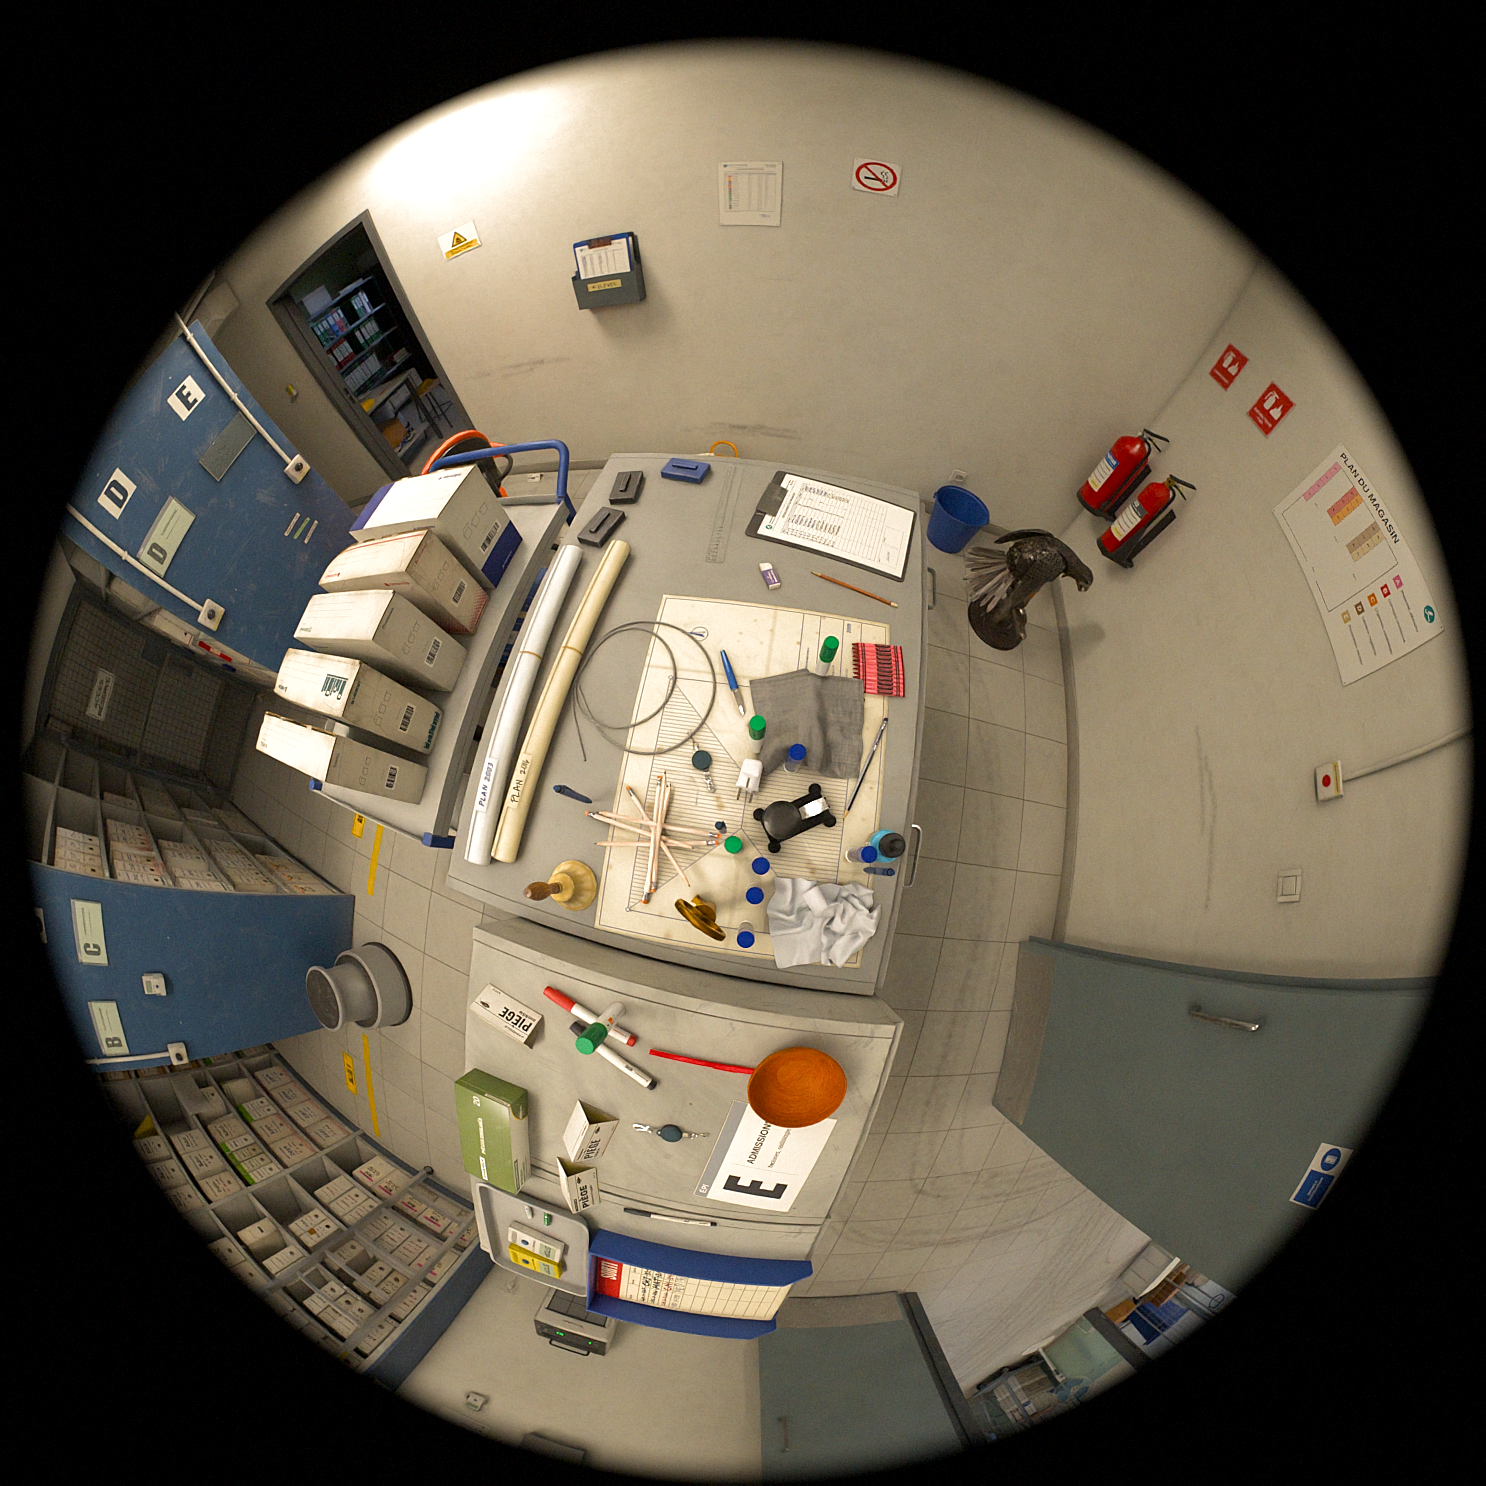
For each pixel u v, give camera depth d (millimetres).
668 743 675
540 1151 409
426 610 668
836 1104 399
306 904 1104
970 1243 989
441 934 1422
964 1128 1222
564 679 668
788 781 661
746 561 756
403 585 570
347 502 2017
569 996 475
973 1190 1111
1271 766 521
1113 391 783
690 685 698
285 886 1098
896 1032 485
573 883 576
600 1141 408
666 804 641
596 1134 402
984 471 1511
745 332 1105
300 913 1061
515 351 1140
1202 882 727
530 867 629
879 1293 902
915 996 1385
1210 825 741
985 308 729
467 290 720
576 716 687
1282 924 382
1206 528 697
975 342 895
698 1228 378
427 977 1372
